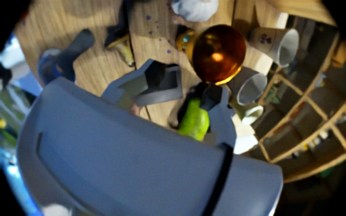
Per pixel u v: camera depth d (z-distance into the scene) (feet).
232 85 0.446
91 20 0.236
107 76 0.461
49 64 0.266
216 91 0.205
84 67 0.380
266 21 0.316
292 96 2.540
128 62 0.393
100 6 0.206
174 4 0.230
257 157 4.749
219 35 0.243
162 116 0.794
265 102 3.459
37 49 0.171
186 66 0.521
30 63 0.184
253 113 0.686
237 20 0.338
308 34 0.838
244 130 0.847
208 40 0.279
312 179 1.073
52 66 0.283
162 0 0.257
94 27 0.264
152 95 0.598
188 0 0.200
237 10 0.296
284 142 2.999
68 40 0.248
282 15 0.255
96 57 0.369
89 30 0.263
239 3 0.265
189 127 0.707
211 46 0.296
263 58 0.520
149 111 0.726
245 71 0.381
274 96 3.248
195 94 0.686
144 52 0.422
